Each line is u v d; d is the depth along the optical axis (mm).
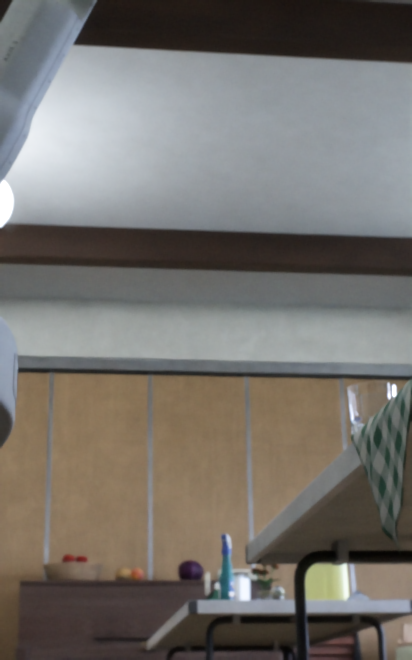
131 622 6422
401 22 4388
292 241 6459
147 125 5295
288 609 3680
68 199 6023
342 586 4190
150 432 7226
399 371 7541
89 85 4957
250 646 5237
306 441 7331
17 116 1504
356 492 1899
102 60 4773
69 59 4762
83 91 5003
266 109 5174
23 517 6954
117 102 5096
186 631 4630
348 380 7506
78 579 6530
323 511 2064
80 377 7294
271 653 6213
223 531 7072
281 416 7367
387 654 6939
